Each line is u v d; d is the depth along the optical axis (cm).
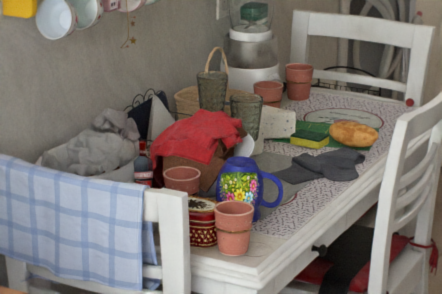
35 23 261.3
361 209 285.6
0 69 252.8
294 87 334.7
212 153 262.8
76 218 231.4
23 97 261.8
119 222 227.8
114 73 293.9
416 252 315.3
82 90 282.4
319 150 298.9
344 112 328.0
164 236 228.5
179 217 224.7
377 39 356.9
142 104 298.8
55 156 265.6
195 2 325.1
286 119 303.7
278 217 258.5
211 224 241.6
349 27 360.5
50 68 269.2
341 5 419.8
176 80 322.8
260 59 324.8
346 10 423.0
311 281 294.1
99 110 290.5
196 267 238.4
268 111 304.5
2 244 243.5
